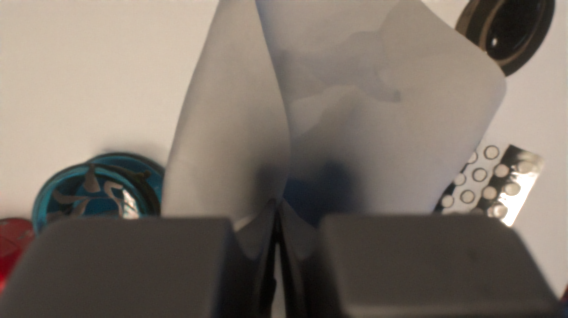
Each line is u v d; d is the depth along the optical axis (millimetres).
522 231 186
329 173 143
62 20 168
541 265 189
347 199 140
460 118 142
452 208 183
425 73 147
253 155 136
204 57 134
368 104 147
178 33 168
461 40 148
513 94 173
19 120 176
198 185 140
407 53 153
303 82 155
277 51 164
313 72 157
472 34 156
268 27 164
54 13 167
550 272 190
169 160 145
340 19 163
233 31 120
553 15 155
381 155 140
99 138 178
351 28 162
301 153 146
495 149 176
